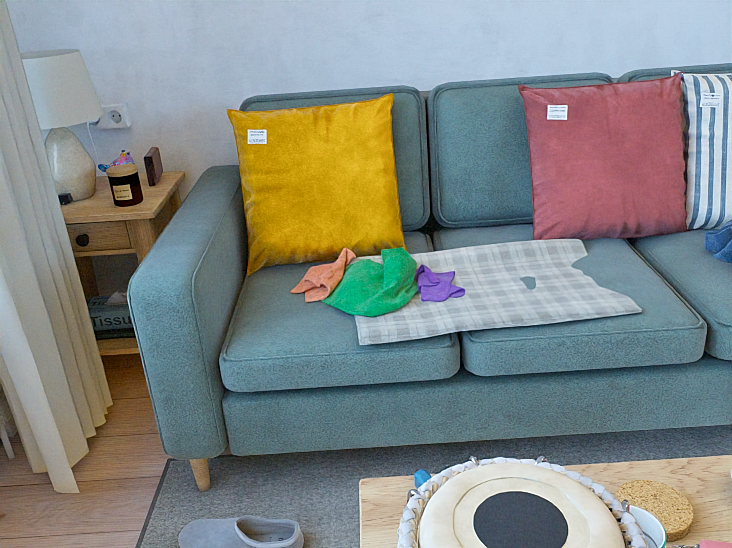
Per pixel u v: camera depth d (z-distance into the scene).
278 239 1.726
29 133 1.580
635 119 1.711
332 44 2.022
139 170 2.170
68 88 1.765
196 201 1.786
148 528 1.560
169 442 1.516
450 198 1.898
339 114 1.720
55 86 1.744
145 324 1.387
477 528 0.528
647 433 1.749
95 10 1.968
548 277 1.607
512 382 1.495
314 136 1.714
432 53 2.038
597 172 1.716
